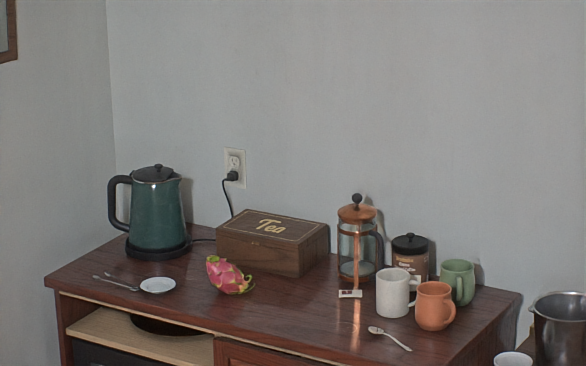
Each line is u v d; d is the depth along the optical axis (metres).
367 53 3.710
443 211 3.735
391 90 3.706
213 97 4.009
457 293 3.533
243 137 3.997
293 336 3.457
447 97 3.628
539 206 3.585
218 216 4.128
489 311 3.558
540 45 3.452
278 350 3.708
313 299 3.649
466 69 3.576
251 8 3.853
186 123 4.086
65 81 4.010
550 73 3.461
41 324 4.089
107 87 4.177
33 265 4.018
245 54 3.909
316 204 3.938
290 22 3.803
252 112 3.955
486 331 3.489
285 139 3.925
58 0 3.927
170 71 4.059
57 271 3.844
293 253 3.753
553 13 3.409
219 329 3.546
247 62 3.913
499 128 3.578
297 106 3.872
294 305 3.619
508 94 3.537
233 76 3.952
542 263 3.629
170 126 4.119
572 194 3.527
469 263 3.609
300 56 3.819
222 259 3.679
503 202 3.635
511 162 3.589
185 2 3.960
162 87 4.092
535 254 3.632
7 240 3.907
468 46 3.554
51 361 4.154
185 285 3.745
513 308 3.622
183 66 4.030
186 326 3.630
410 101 3.687
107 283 3.766
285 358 3.466
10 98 3.826
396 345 3.399
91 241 4.228
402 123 3.719
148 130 4.166
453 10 3.545
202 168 4.105
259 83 3.914
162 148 4.159
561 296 3.491
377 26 3.670
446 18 3.562
